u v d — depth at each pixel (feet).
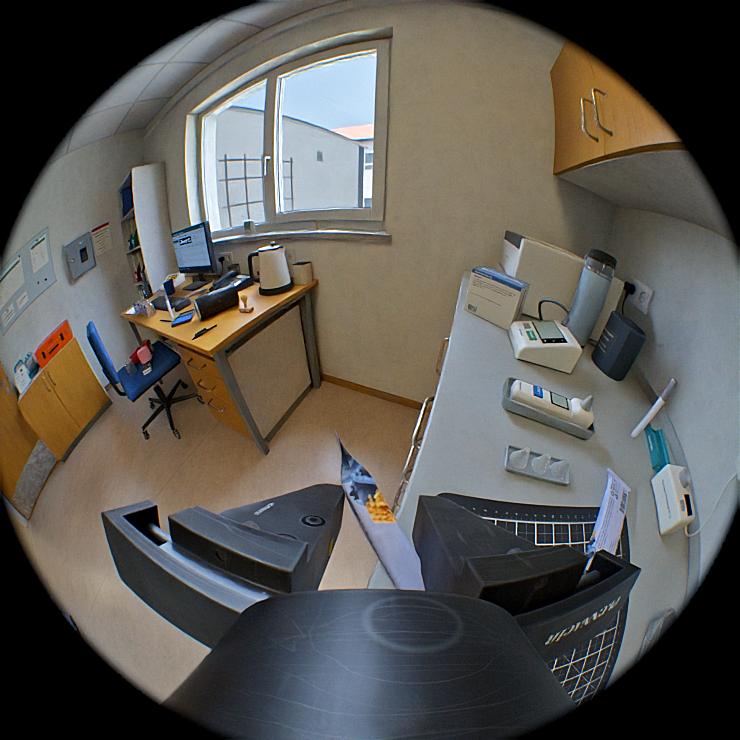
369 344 4.449
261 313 2.902
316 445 4.207
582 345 1.432
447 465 0.811
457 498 0.701
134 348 5.682
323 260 3.710
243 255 4.202
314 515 0.247
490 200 2.253
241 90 1.829
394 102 1.708
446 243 2.861
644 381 1.132
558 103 0.735
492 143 1.723
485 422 0.963
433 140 1.980
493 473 0.774
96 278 3.423
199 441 4.004
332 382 5.447
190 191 3.570
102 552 1.476
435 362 4.130
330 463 3.940
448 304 3.406
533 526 0.587
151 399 4.272
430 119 1.772
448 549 0.192
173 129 2.187
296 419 4.645
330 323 4.490
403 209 2.768
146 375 3.195
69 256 1.984
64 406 2.483
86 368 3.233
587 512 0.572
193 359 3.037
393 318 3.925
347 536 2.988
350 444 4.259
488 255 2.725
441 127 1.812
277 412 4.240
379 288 3.681
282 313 3.749
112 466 2.999
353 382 5.245
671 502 0.338
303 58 1.308
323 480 3.685
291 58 1.242
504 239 2.293
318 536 0.200
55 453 1.964
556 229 2.072
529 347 1.249
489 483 0.745
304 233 3.381
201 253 3.567
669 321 0.836
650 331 1.124
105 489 2.523
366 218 3.299
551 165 1.556
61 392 2.372
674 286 0.704
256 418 3.684
